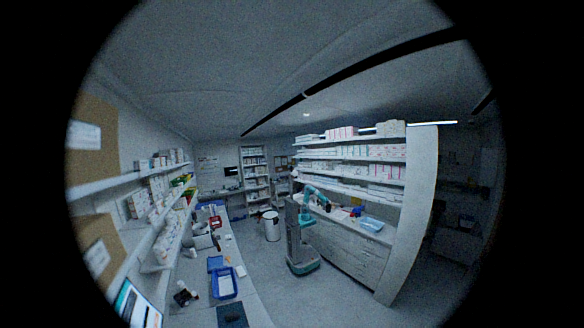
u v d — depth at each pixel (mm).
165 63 376
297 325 896
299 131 3286
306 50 485
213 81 659
